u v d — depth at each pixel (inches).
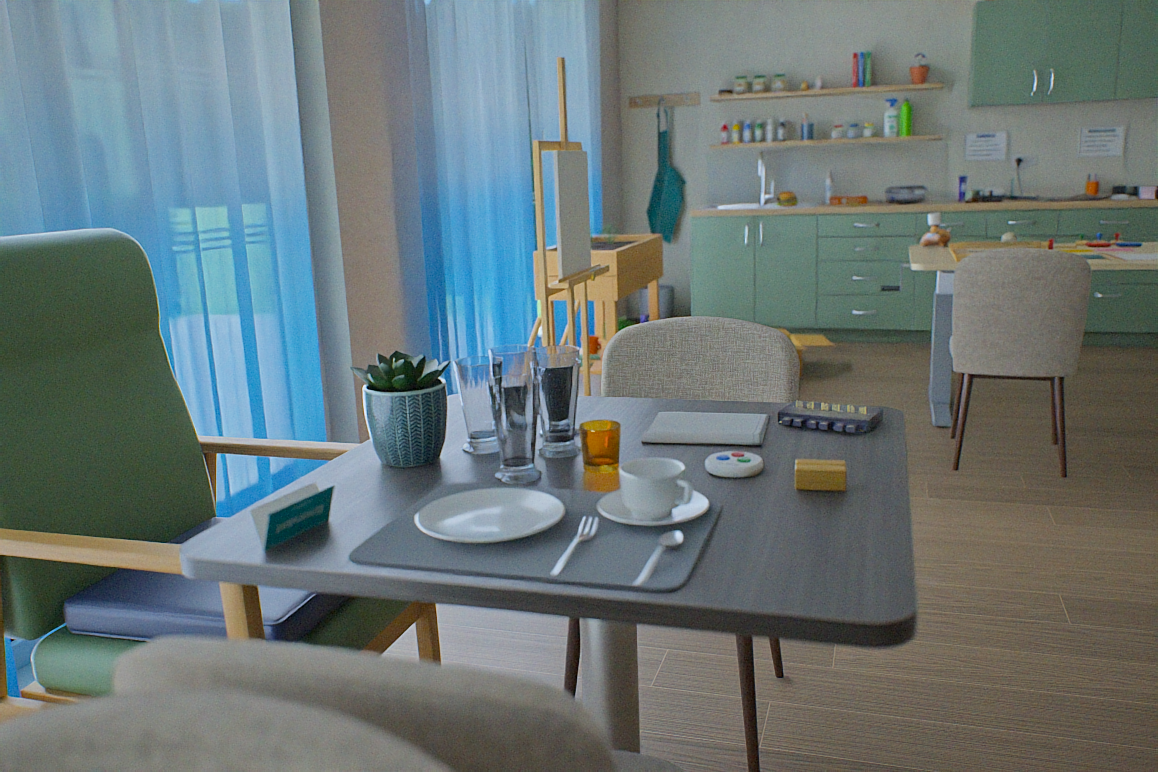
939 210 236.69
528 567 44.78
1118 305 230.31
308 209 139.03
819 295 250.12
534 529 48.14
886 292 245.10
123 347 74.29
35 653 64.32
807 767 78.15
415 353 162.14
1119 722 82.61
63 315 68.66
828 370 221.13
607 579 43.17
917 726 83.14
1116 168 244.70
